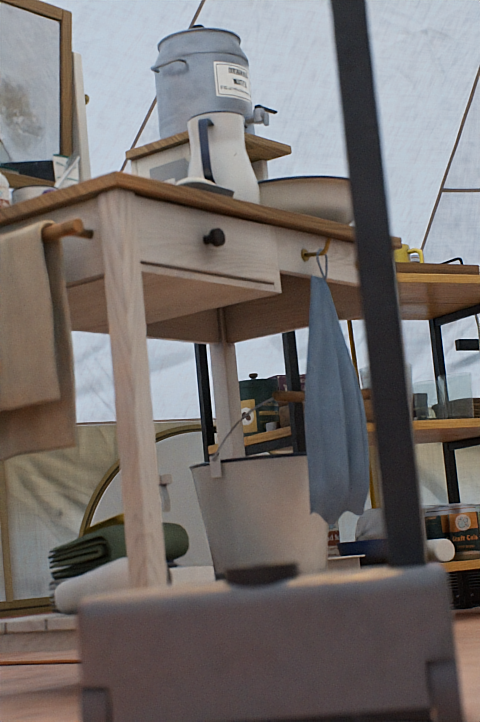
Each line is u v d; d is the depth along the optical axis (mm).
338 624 1227
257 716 1226
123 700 1242
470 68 3402
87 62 2880
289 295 2738
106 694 1248
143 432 1986
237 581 1258
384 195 1365
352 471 2319
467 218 3716
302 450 2808
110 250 2024
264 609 1236
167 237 2106
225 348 2824
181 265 2122
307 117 3284
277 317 2753
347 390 2340
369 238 1362
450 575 3637
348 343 3903
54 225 2009
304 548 2453
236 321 2817
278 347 3788
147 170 2709
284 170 3361
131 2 2842
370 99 1378
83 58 2865
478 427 3076
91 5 2778
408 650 1217
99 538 2257
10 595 3545
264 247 2303
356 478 2319
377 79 3292
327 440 2290
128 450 1984
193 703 1234
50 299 1999
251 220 2298
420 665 1214
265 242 2307
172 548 2348
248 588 1247
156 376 3686
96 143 3071
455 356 4055
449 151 3566
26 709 1926
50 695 2108
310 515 2463
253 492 2434
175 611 1246
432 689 1208
